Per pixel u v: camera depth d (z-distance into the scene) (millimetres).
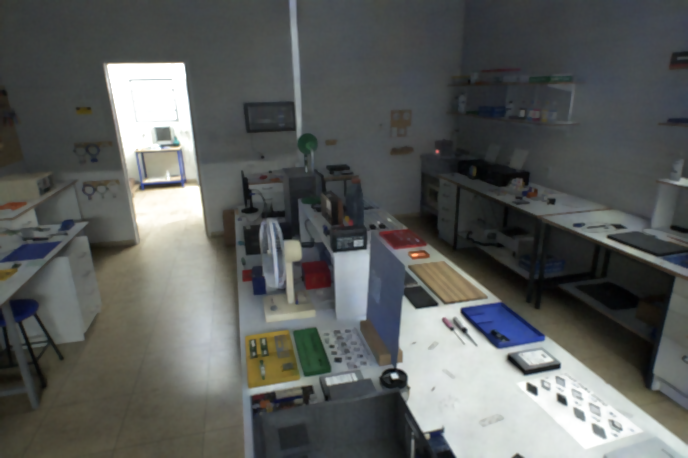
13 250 2920
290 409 1129
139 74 8056
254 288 2141
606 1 3421
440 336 1762
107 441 2330
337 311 1895
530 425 1295
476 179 4685
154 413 2522
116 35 4619
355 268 1852
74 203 4946
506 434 1264
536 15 4192
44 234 3236
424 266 2406
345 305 1896
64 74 4614
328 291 2174
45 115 4686
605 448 1209
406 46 5376
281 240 1905
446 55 5530
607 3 3413
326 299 2066
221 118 5117
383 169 5794
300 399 1388
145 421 2463
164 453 2242
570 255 4063
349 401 1152
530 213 3478
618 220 3222
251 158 5339
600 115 3579
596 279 3613
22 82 4548
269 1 4865
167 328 3419
